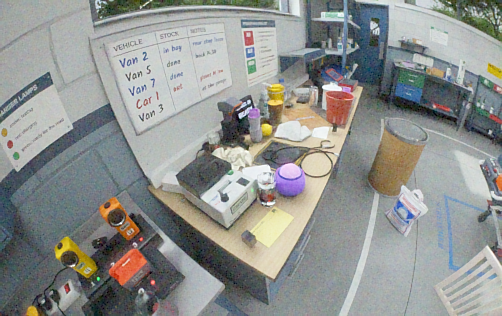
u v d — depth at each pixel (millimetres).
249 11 904
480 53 1297
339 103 864
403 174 1291
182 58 649
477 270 378
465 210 1068
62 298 269
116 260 399
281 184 561
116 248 462
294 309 913
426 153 1877
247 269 563
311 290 996
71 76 373
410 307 689
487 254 336
